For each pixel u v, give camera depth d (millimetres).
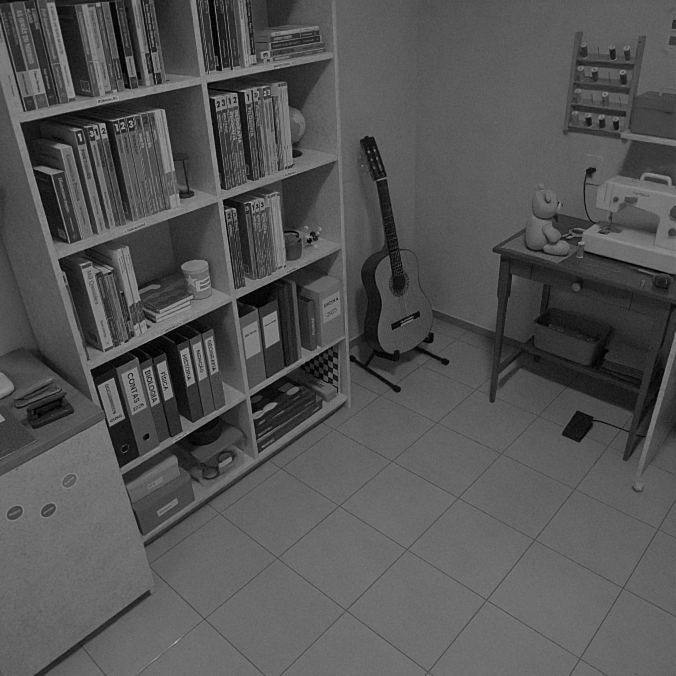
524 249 2412
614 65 2333
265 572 2093
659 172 2385
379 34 2661
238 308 2316
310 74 2168
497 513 2270
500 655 1804
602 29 2307
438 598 1979
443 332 3359
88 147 1601
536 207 2289
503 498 2331
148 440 2033
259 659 1826
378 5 2599
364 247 3074
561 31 2412
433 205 3189
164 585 2061
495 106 2735
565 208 2713
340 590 2021
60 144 1574
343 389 2798
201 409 2177
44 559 1644
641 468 2365
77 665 1823
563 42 2424
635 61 2249
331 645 1857
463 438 2629
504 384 2940
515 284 3052
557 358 2770
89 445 1637
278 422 2541
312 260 2329
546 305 2917
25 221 1592
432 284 3413
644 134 2207
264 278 2192
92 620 1844
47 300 1724
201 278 2039
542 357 3111
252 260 2145
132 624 1938
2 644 1627
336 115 2167
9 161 1503
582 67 2372
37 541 1609
